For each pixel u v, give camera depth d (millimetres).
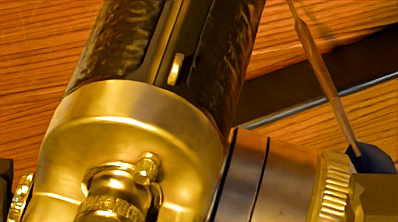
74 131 202
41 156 208
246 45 231
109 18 223
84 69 213
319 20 634
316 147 738
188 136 202
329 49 659
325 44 654
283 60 652
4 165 224
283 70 654
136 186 205
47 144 205
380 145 764
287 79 650
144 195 205
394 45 654
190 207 211
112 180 204
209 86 213
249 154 254
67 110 205
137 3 222
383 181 235
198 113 207
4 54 569
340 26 645
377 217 224
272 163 254
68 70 595
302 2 617
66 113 204
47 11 556
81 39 580
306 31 567
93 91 204
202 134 205
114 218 198
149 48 211
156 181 207
